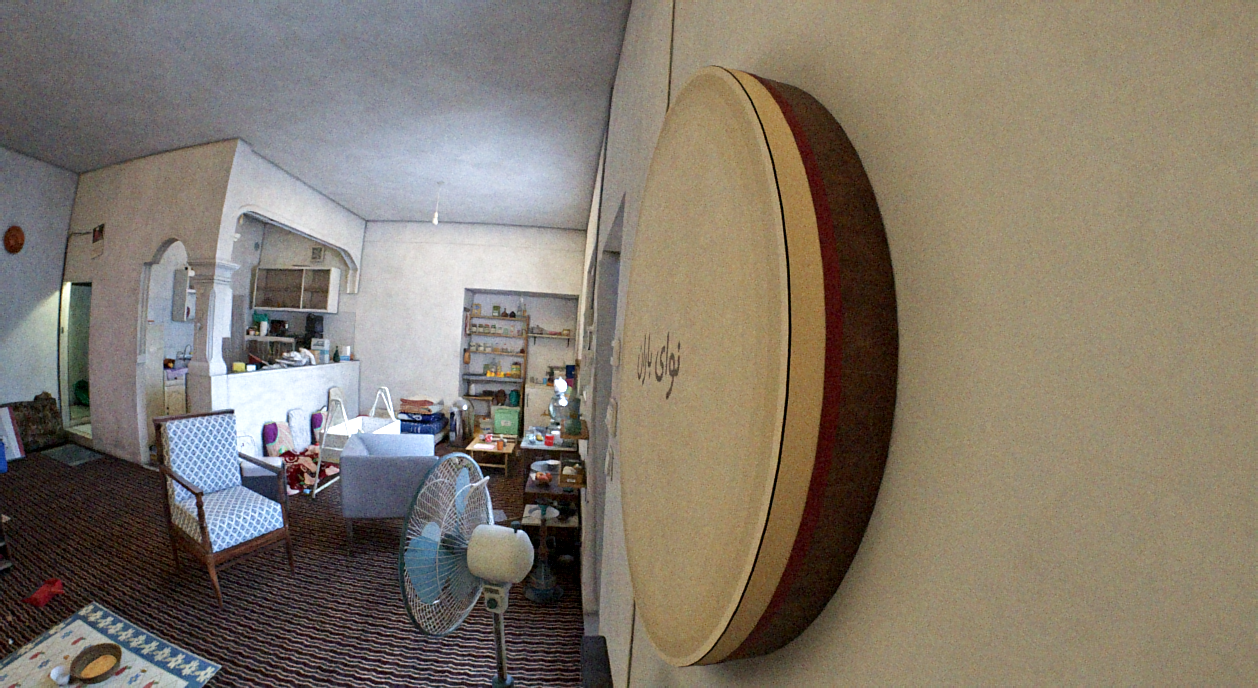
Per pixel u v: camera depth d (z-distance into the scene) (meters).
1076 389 0.082
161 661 0.902
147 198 2.502
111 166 2.329
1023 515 0.094
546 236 6.437
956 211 0.129
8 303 1.412
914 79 0.142
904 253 0.159
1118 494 0.065
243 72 1.835
